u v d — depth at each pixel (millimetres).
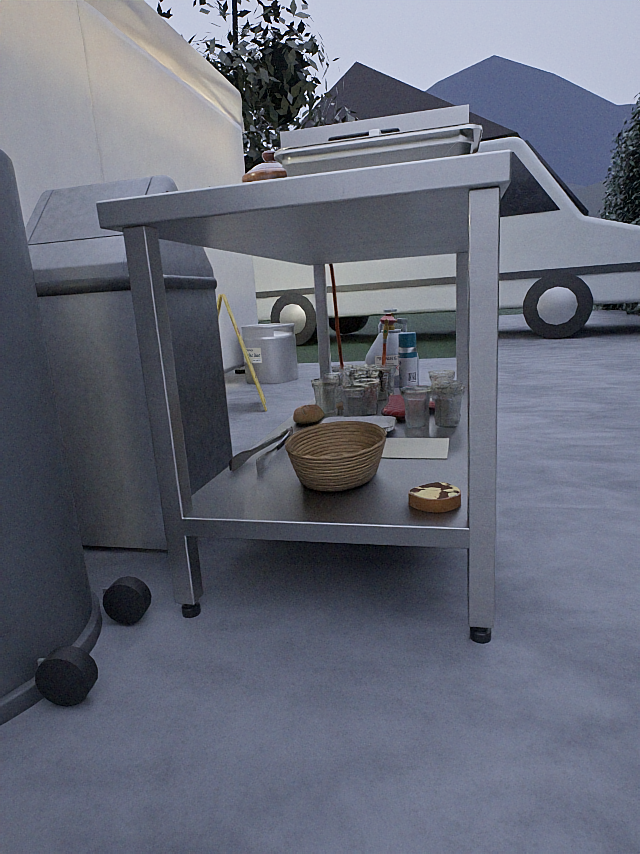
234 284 3840
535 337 5851
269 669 830
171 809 609
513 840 549
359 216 876
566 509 1357
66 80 2157
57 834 588
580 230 5218
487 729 690
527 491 1493
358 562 1146
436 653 841
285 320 6801
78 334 1151
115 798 627
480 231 710
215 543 1284
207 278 1365
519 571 1066
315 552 1204
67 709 774
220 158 3616
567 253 5312
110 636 942
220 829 582
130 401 1161
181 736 711
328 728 708
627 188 7715
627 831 557
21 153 1927
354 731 701
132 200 799
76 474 1241
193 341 1296
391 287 6136
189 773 654
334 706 746
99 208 814
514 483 1560
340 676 804
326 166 845
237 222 853
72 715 762
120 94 2515
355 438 1194
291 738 696
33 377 800
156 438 902
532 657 817
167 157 2937
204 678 820
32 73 1980
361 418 1500
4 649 758
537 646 841
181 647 898
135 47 2641
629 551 1128
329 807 598
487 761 643
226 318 3697
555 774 620
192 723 732
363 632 906
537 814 575
